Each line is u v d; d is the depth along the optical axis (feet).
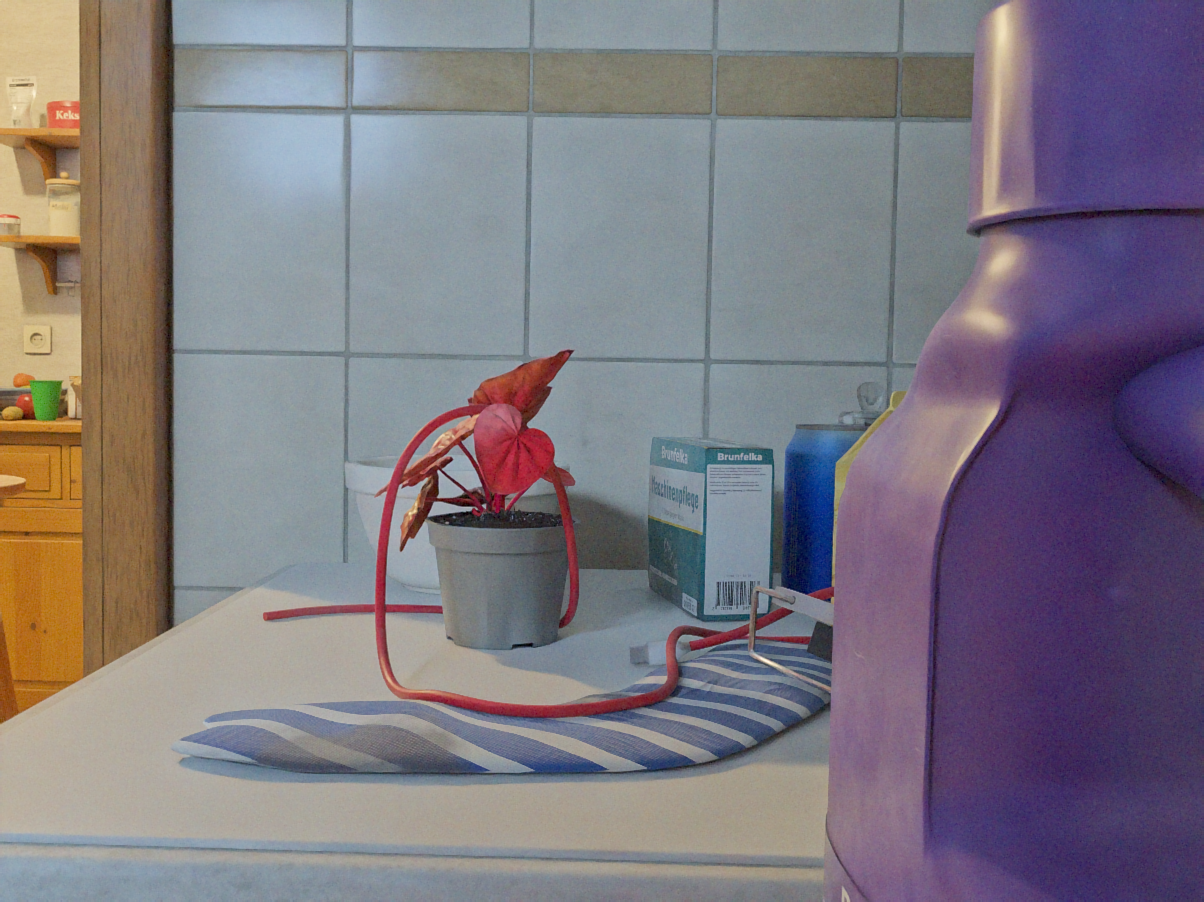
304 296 3.350
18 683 10.317
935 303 3.302
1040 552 0.686
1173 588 0.694
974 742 0.692
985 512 0.685
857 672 0.810
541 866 1.257
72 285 11.430
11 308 11.600
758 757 1.602
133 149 3.242
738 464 2.473
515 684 1.956
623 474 3.355
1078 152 0.669
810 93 3.278
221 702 1.817
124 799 1.401
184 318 3.363
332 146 3.325
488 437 2.012
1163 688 0.697
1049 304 0.669
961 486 0.688
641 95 3.291
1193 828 0.685
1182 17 0.646
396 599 2.669
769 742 1.669
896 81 3.269
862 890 0.793
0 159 11.517
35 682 10.313
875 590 0.776
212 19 3.310
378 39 3.301
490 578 2.169
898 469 0.767
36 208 11.535
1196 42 0.646
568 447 3.354
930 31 3.261
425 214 3.326
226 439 3.380
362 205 3.330
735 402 3.334
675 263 3.315
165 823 1.330
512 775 1.511
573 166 3.307
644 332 3.329
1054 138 0.679
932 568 0.687
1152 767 0.700
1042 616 0.688
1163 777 0.701
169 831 1.307
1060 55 0.676
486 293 3.334
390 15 3.296
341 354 3.360
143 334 3.272
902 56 3.269
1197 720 0.701
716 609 2.483
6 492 6.050
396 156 3.319
